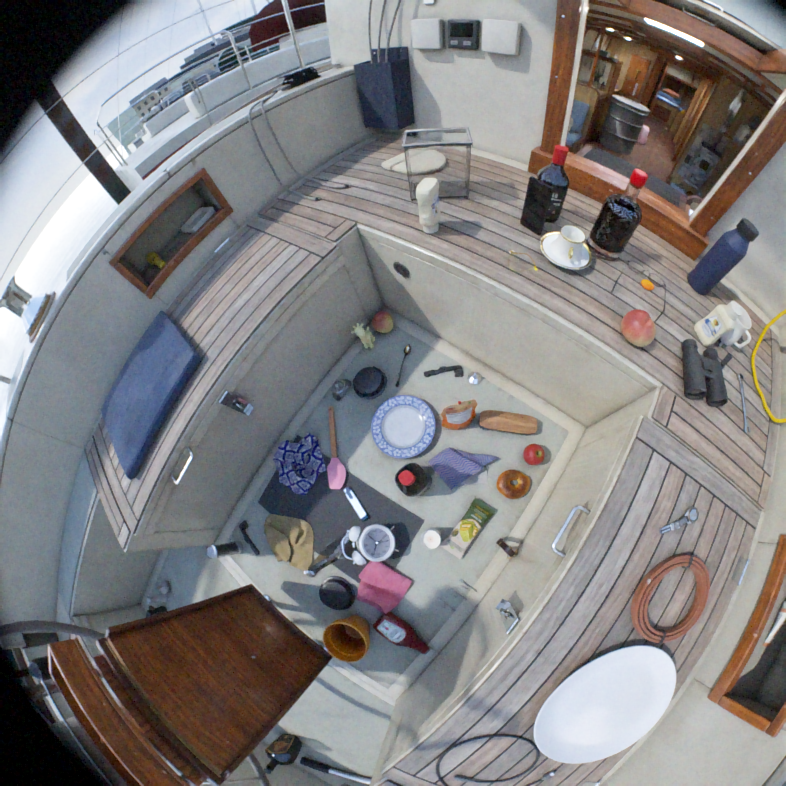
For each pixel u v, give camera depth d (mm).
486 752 312
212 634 417
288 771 437
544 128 644
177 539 623
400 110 763
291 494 880
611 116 2596
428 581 803
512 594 617
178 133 953
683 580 417
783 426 502
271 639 552
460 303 787
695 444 506
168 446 512
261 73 1095
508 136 762
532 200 602
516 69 508
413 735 363
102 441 511
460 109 734
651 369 561
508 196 742
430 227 663
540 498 881
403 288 895
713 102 1084
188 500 631
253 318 615
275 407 850
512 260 652
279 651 529
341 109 739
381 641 733
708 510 461
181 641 327
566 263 624
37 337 260
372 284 953
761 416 521
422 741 330
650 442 512
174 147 1006
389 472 910
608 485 506
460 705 364
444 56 540
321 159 848
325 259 678
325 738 569
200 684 269
